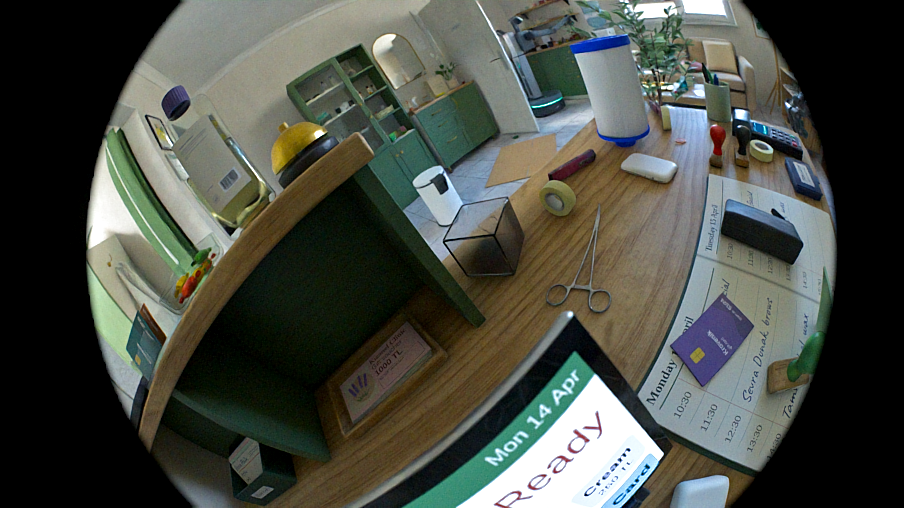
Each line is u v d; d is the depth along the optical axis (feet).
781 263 0.367
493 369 0.816
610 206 1.089
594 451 0.257
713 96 0.939
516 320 0.922
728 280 0.512
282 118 6.301
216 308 0.388
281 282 0.893
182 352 0.325
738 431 0.220
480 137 9.485
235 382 0.629
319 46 5.975
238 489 0.488
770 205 0.493
